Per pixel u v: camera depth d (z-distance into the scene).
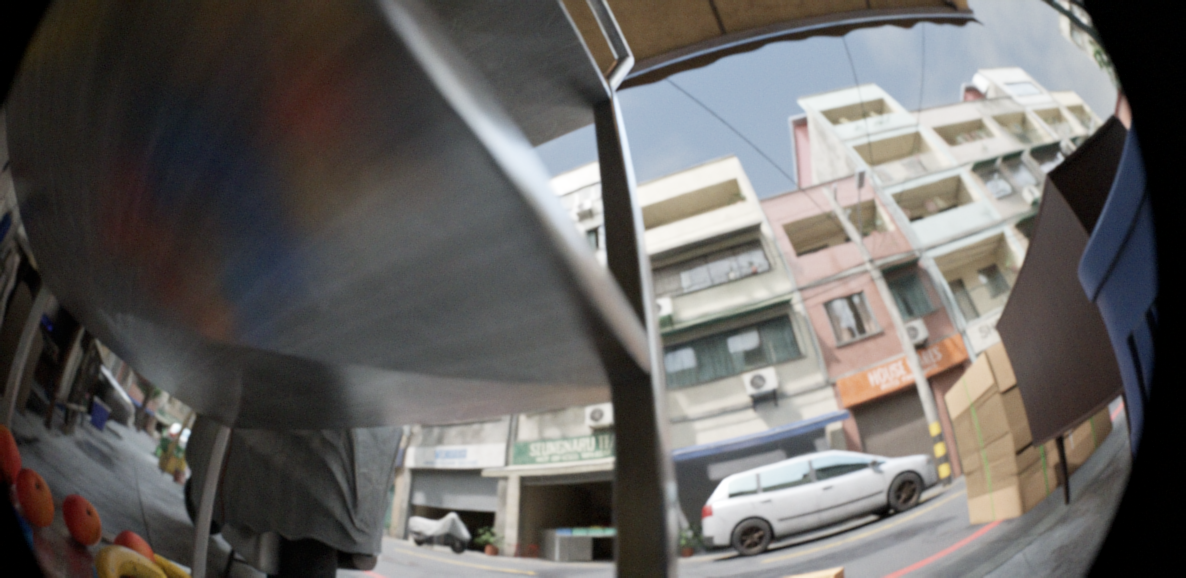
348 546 0.679
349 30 0.059
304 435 0.805
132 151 0.066
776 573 2.140
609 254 0.240
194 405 0.376
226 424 0.427
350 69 0.067
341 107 0.074
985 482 0.845
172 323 0.168
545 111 0.385
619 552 0.137
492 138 0.089
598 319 0.143
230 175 0.085
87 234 0.092
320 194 0.095
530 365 0.173
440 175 0.093
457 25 0.303
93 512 0.118
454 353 0.167
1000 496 0.675
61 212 0.072
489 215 0.104
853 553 1.881
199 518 0.332
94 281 0.131
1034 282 0.483
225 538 0.754
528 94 0.369
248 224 0.103
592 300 0.134
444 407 0.224
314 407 0.256
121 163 0.068
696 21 1.571
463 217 0.104
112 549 0.096
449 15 0.293
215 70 0.057
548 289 0.129
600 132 0.334
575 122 0.395
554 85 0.360
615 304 0.151
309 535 0.650
